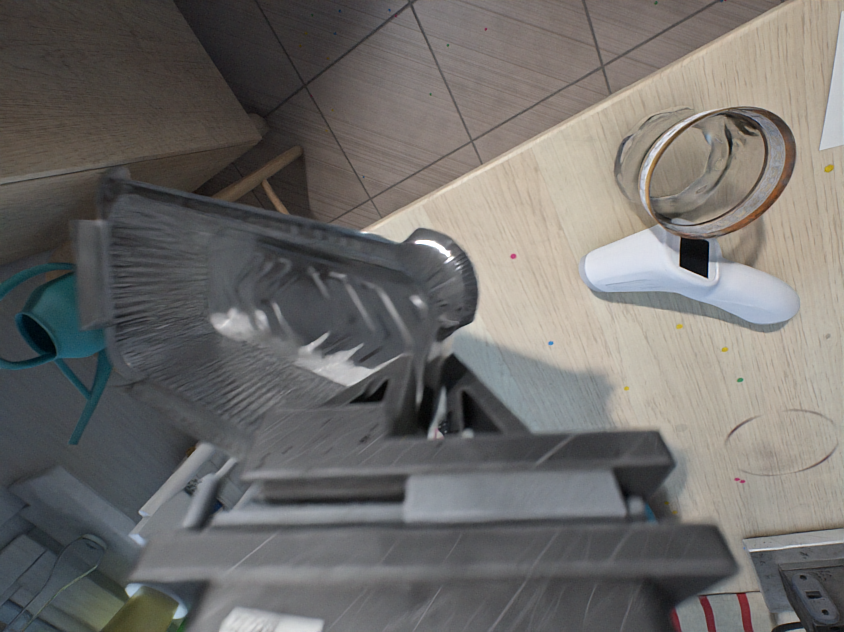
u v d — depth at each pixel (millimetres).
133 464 809
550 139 311
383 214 1136
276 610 63
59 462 708
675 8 796
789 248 318
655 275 281
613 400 427
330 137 1054
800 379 374
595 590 60
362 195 1119
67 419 740
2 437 655
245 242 212
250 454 80
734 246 325
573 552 61
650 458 70
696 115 221
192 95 765
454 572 61
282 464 78
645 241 281
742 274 288
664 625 57
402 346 178
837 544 447
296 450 80
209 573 64
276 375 204
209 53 1004
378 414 84
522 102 929
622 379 412
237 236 214
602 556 60
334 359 198
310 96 1012
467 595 61
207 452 621
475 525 65
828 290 329
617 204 326
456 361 126
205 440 167
